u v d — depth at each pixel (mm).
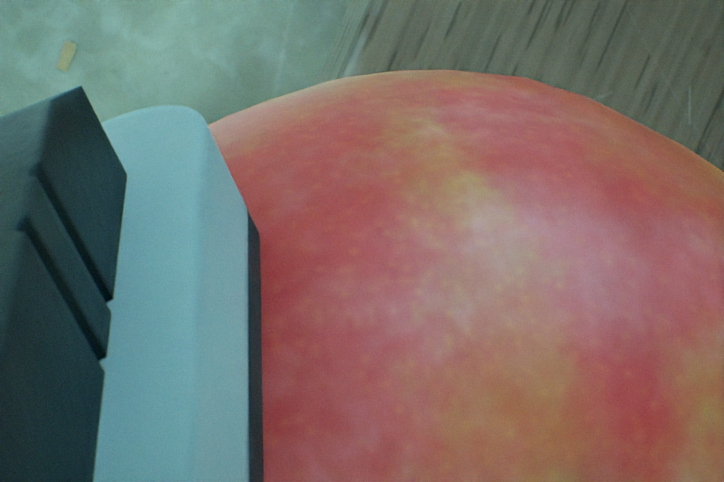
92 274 71
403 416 81
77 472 61
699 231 91
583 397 83
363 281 84
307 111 98
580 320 84
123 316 70
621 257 87
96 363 67
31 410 58
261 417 73
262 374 82
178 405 64
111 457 63
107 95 1010
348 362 82
